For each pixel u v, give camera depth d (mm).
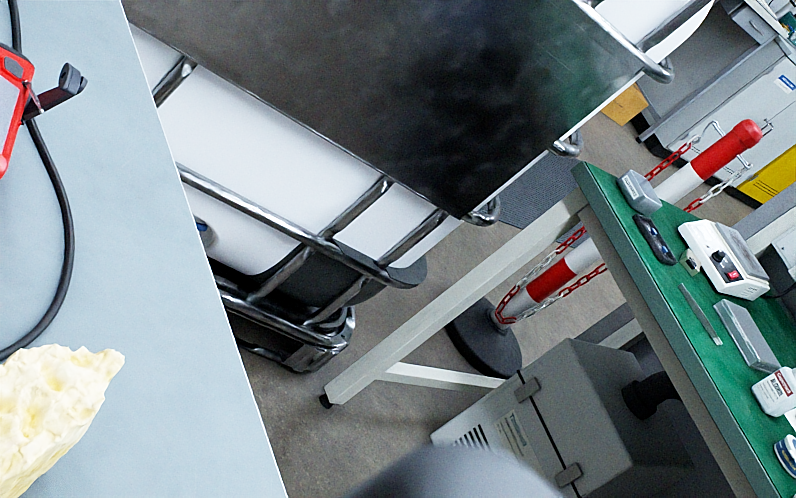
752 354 1844
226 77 1611
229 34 1554
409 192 1914
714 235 2038
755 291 2068
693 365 1678
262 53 1589
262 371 2130
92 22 932
